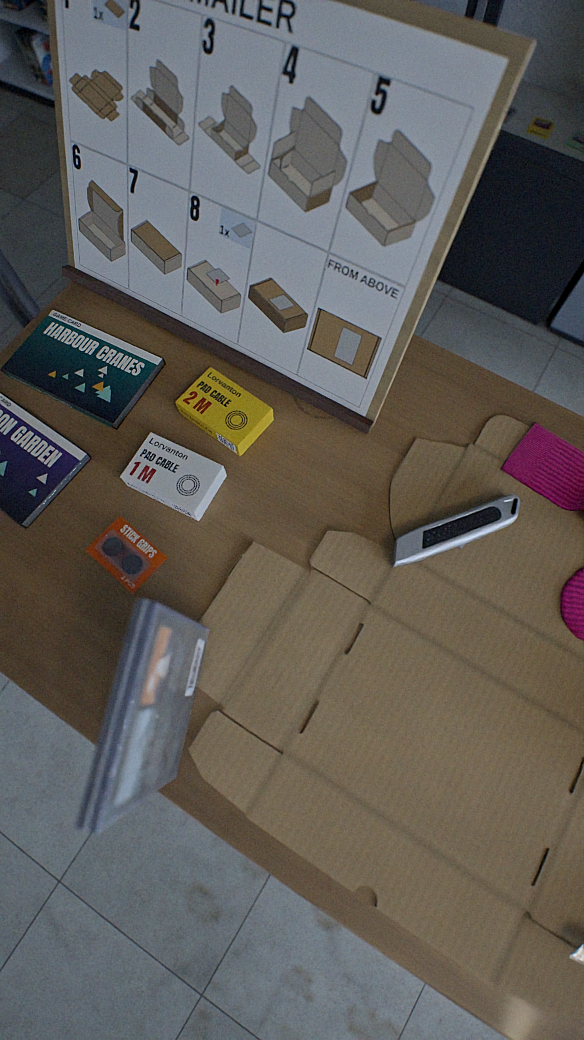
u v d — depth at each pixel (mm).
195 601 485
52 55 455
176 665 375
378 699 450
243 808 420
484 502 516
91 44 431
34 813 1120
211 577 493
